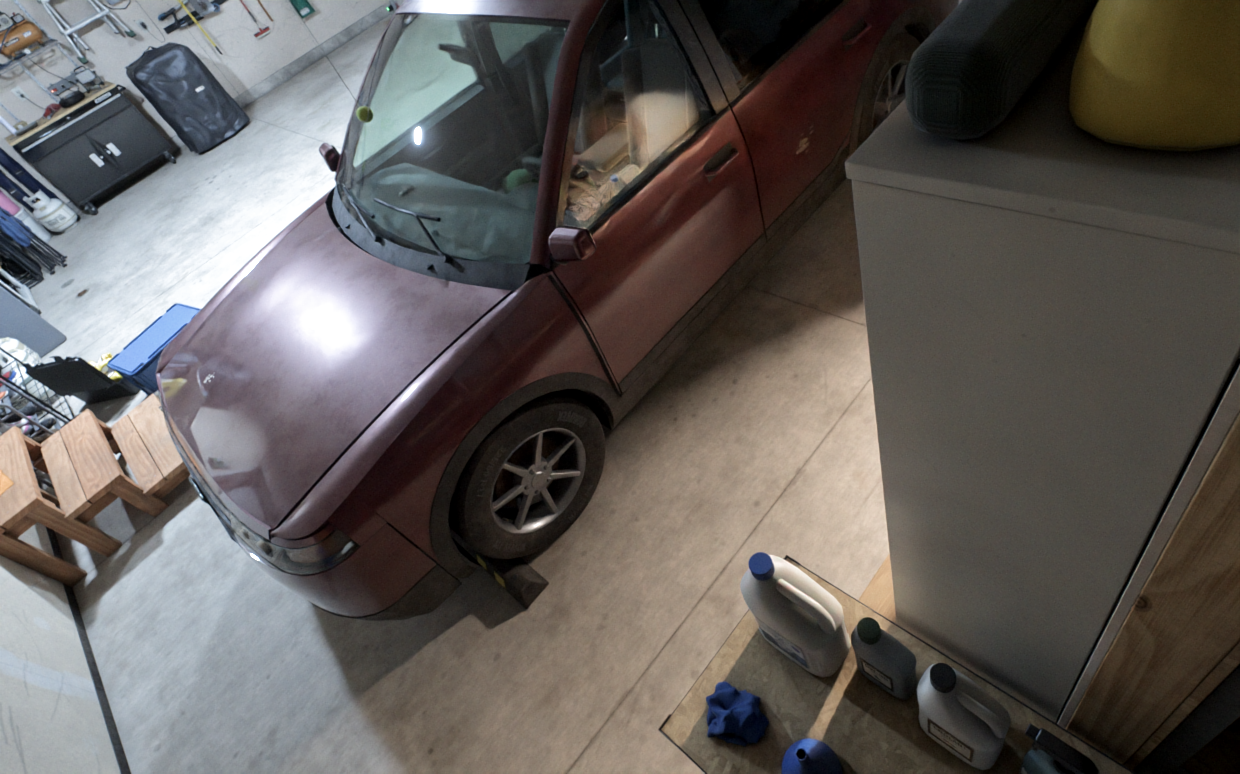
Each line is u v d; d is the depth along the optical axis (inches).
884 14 122.70
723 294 119.13
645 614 98.12
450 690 99.60
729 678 54.44
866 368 115.03
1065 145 21.11
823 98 117.77
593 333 97.55
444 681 100.84
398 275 99.85
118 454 167.70
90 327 222.18
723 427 116.07
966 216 22.32
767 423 113.80
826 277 132.47
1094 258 20.32
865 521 97.20
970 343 26.46
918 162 22.77
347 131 125.85
